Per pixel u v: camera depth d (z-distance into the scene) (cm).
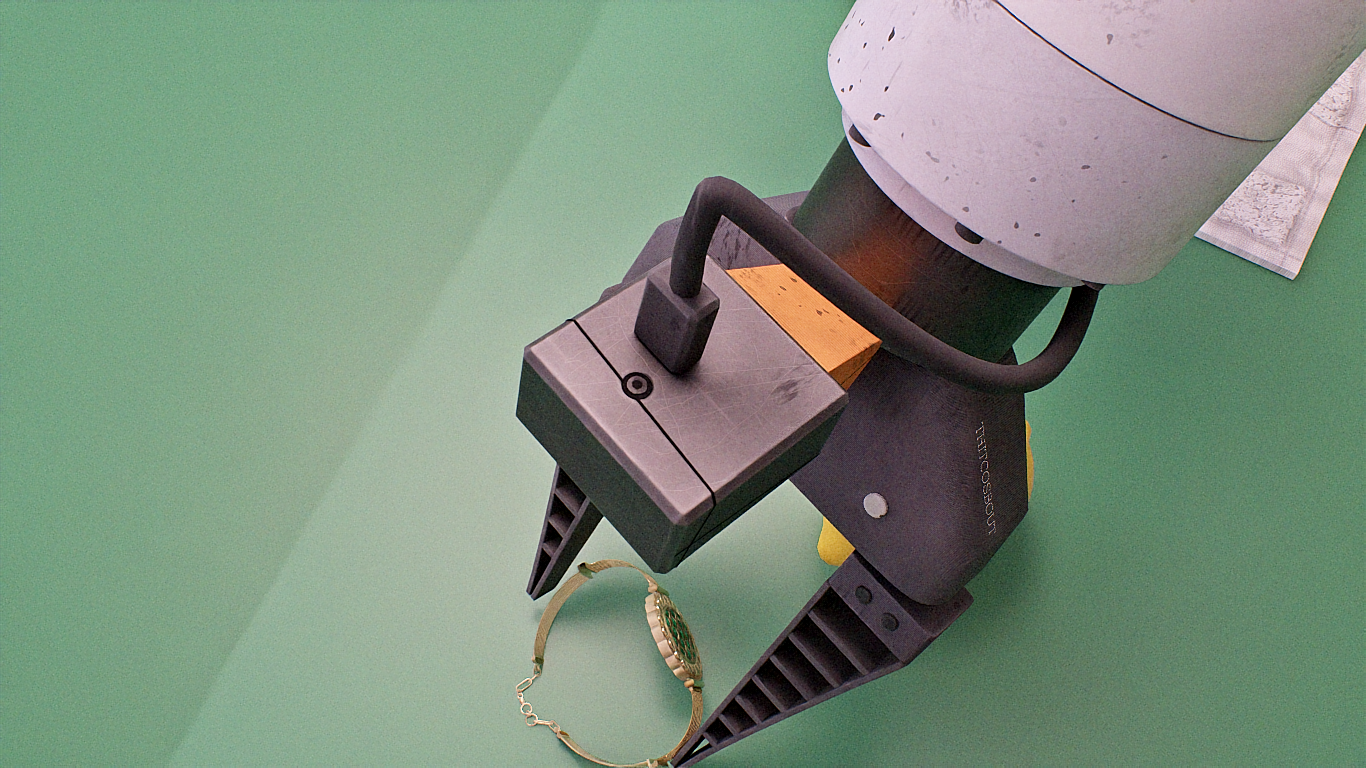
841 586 29.2
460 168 47.1
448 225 45.9
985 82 20.2
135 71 49.1
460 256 45.3
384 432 42.1
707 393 21.0
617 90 48.8
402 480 41.3
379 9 50.6
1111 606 39.4
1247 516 40.8
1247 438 42.1
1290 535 40.5
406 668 38.5
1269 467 41.6
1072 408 42.6
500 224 45.9
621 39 49.9
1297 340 43.8
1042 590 39.7
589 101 48.5
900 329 19.2
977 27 20.0
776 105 48.4
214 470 41.5
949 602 29.0
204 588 39.7
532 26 50.2
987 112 20.4
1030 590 39.7
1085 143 20.0
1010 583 39.8
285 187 46.7
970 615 39.3
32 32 50.0
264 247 45.5
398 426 42.2
